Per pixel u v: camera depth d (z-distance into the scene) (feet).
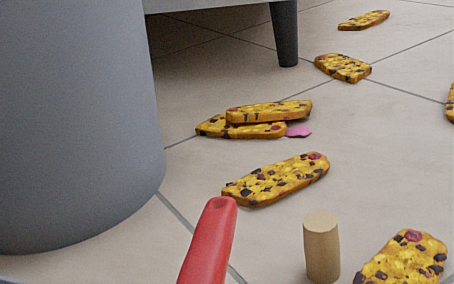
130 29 1.226
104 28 1.130
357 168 1.414
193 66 2.437
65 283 1.174
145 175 1.394
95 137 1.202
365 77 1.980
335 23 2.707
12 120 1.078
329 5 3.066
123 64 1.216
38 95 1.074
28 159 1.137
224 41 2.732
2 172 1.141
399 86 1.859
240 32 2.841
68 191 1.220
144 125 1.352
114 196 1.310
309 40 2.515
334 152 1.511
